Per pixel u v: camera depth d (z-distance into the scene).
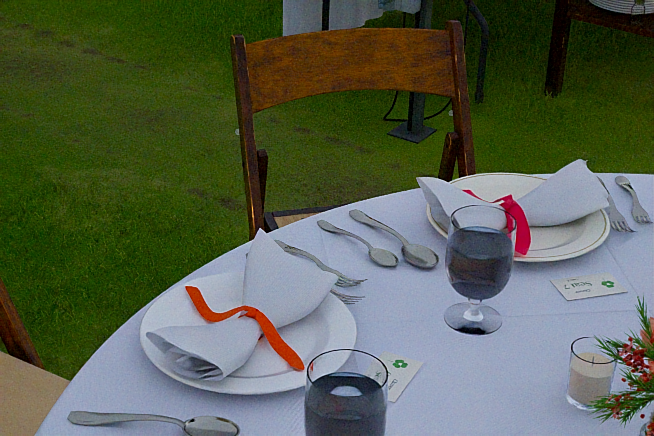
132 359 1.403
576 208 1.685
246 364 1.390
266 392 1.324
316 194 3.421
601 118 3.952
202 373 1.346
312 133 3.773
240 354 1.329
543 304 1.538
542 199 1.694
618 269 1.620
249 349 1.354
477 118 3.917
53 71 4.135
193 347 1.321
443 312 1.513
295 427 1.306
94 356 1.409
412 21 4.697
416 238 1.673
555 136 3.817
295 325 1.462
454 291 1.557
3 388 1.832
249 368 1.383
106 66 4.191
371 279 1.576
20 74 4.102
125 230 3.206
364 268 1.599
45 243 3.127
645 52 4.492
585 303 1.543
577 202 1.693
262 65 2.288
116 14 4.649
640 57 4.444
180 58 4.279
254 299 1.448
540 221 1.683
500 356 1.435
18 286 2.949
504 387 1.382
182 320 1.457
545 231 1.687
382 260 1.615
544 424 1.326
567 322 1.504
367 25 4.640
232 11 4.725
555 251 1.616
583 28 4.681
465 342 1.458
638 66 4.366
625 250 1.664
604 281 1.588
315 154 3.644
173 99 3.964
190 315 1.469
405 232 1.686
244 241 3.177
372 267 1.602
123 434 1.286
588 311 1.527
